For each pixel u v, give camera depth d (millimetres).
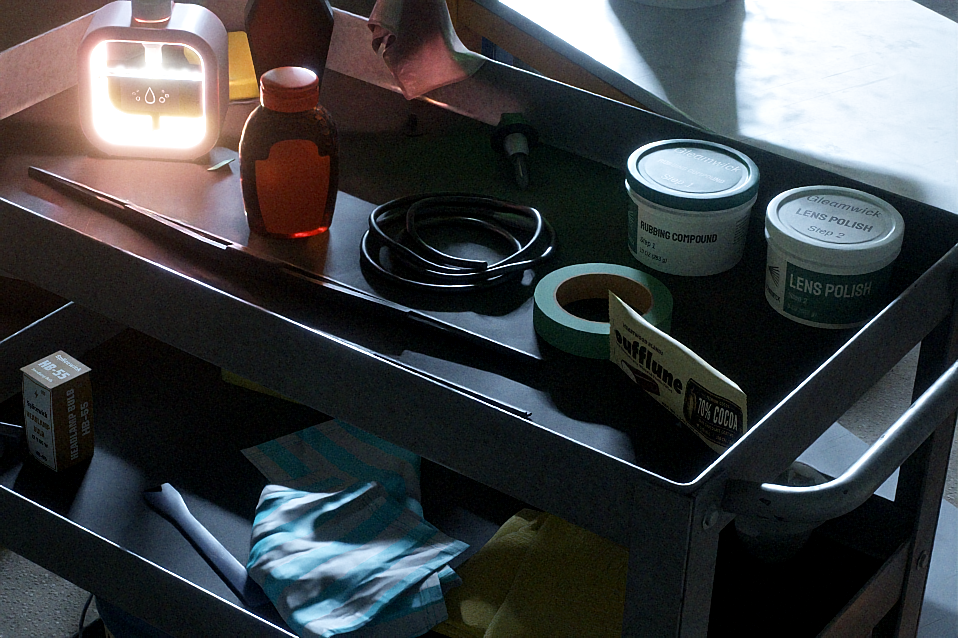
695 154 1746
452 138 1910
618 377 1591
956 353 1728
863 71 2094
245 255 1688
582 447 1412
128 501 1910
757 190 1714
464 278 1690
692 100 2024
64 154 1856
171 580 1733
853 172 1912
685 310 1676
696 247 1705
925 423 1455
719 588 1838
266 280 1681
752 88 2051
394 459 1947
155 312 1609
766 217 1663
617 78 2070
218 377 2084
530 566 1836
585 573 1836
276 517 1865
